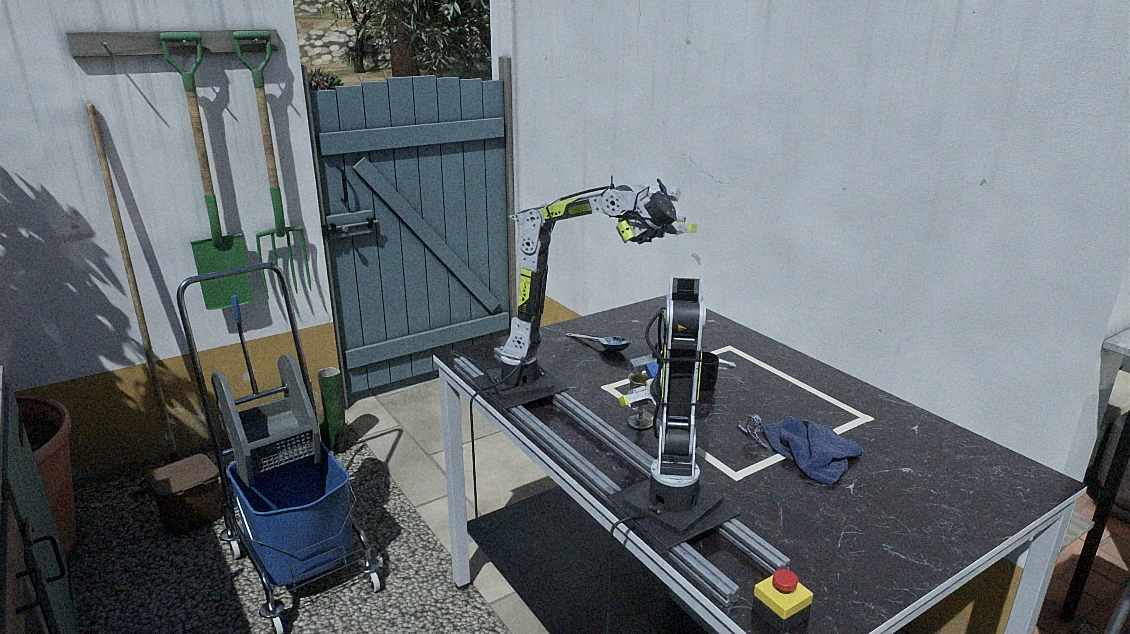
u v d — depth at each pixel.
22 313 2.717
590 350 2.228
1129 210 1.587
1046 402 1.813
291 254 3.155
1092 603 2.464
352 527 2.500
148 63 2.684
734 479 1.635
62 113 2.591
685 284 1.399
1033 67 1.681
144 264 2.888
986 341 1.905
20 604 1.459
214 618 2.381
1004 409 1.904
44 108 2.559
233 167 2.953
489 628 2.350
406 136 3.322
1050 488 1.613
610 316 2.467
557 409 1.908
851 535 1.467
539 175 3.527
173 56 2.720
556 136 3.338
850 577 1.361
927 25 1.859
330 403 3.148
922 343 2.056
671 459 1.480
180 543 2.705
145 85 2.700
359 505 2.913
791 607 1.223
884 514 1.528
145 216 2.837
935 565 1.391
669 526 1.417
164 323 2.998
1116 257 1.625
